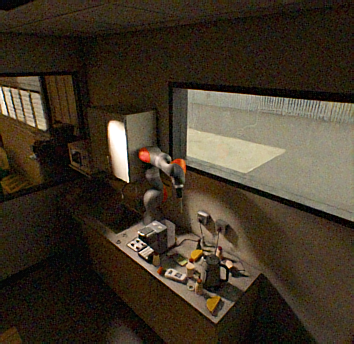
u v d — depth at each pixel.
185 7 1.321
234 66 1.740
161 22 1.794
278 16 1.469
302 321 1.948
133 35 2.323
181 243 2.385
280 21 1.469
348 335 1.727
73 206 2.991
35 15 1.543
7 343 1.540
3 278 3.027
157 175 2.370
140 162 2.415
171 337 2.209
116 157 2.408
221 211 2.197
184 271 2.065
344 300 1.677
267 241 1.960
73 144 2.997
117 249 2.360
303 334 1.976
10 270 3.061
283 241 1.864
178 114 2.320
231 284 1.945
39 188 3.030
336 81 1.367
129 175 2.364
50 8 1.360
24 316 2.699
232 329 1.930
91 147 2.890
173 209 2.646
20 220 2.985
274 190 1.863
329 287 1.722
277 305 2.070
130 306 2.630
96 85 2.977
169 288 1.924
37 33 2.532
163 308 2.159
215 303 1.756
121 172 2.423
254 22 1.569
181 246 2.346
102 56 2.737
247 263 2.162
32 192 2.984
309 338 1.948
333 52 1.340
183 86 2.088
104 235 2.491
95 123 2.497
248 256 2.133
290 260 1.869
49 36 2.681
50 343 2.440
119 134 2.263
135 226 2.630
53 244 3.377
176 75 2.111
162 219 2.513
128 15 1.550
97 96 3.030
